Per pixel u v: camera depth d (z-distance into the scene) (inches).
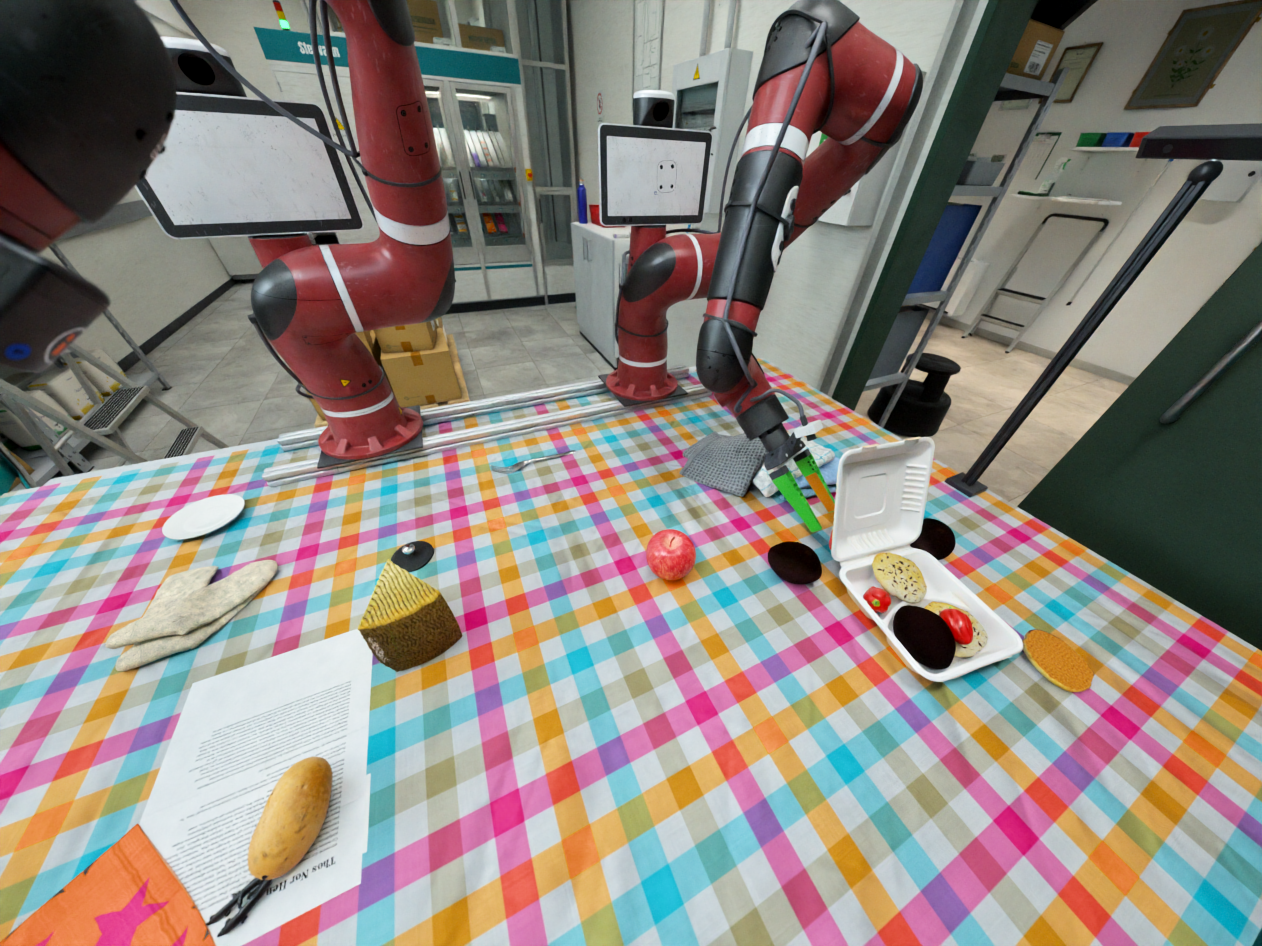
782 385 48.50
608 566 26.12
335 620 22.45
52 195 6.63
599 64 114.90
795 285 70.87
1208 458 33.11
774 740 18.54
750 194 20.03
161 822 15.47
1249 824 16.58
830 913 14.25
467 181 133.78
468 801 16.39
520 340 137.35
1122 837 16.15
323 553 26.11
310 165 23.42
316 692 19.43
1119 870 15.36
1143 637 23.36
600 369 120.76
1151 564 37.68
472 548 26.90
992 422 103.70
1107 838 16.11
